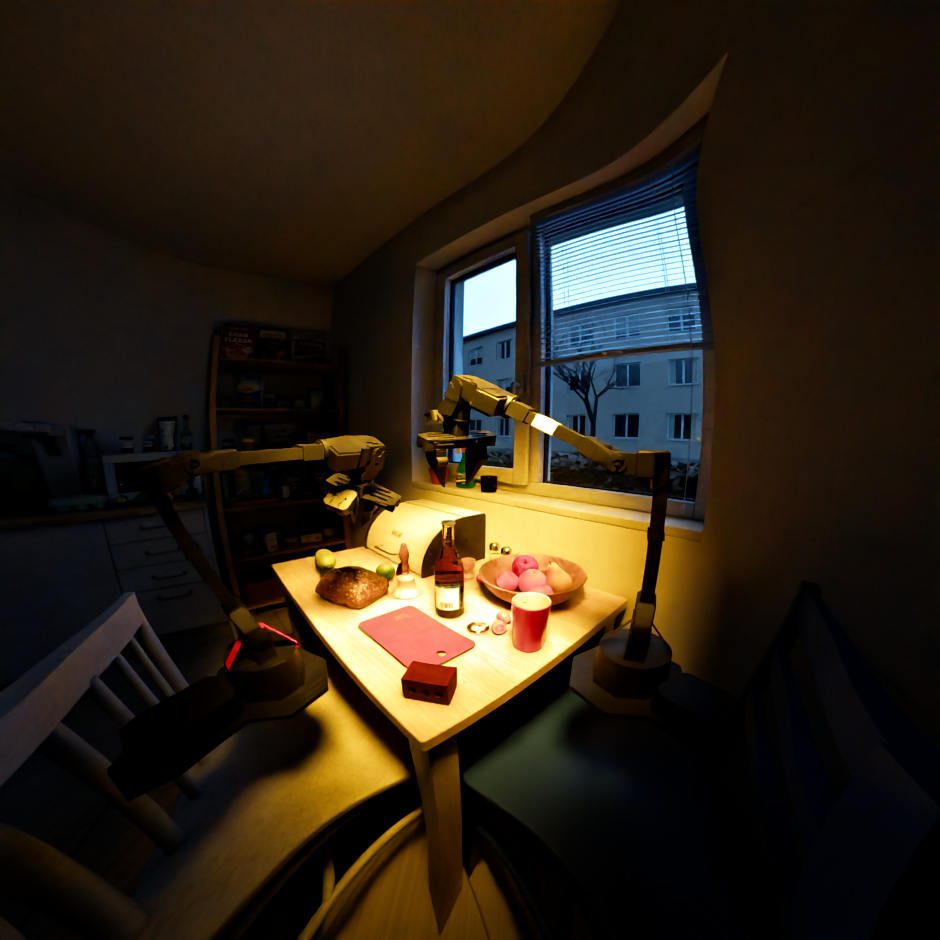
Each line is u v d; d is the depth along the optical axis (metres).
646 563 0.461
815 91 0.452
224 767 0.486
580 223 0.860
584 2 0.628
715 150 0.522
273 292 1.792
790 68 0.469
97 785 0.332
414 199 1.156
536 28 0.645
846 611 0.476
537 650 0.613
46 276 1.146
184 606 1.311
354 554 1.154
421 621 0.714
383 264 1.564
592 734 0.640
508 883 0.574
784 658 0.413
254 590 1.742
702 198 0.547
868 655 0.458
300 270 1.742
